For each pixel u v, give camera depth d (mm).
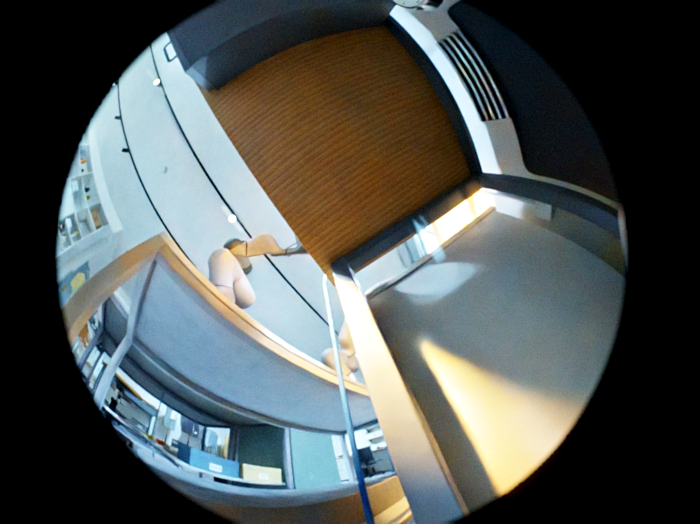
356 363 897
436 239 1145
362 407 522
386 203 429
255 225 2032
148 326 238
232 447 865
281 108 293
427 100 325
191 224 1819
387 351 194
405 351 307
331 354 830
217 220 1895
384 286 483
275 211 2018
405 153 384
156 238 174
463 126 330
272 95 274
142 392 1112
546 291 186
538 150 58
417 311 366
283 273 2355
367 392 437
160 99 863
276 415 468
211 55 110
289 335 2823
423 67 265
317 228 424
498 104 70
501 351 190
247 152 321
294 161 352
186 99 1074
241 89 246
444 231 1032
